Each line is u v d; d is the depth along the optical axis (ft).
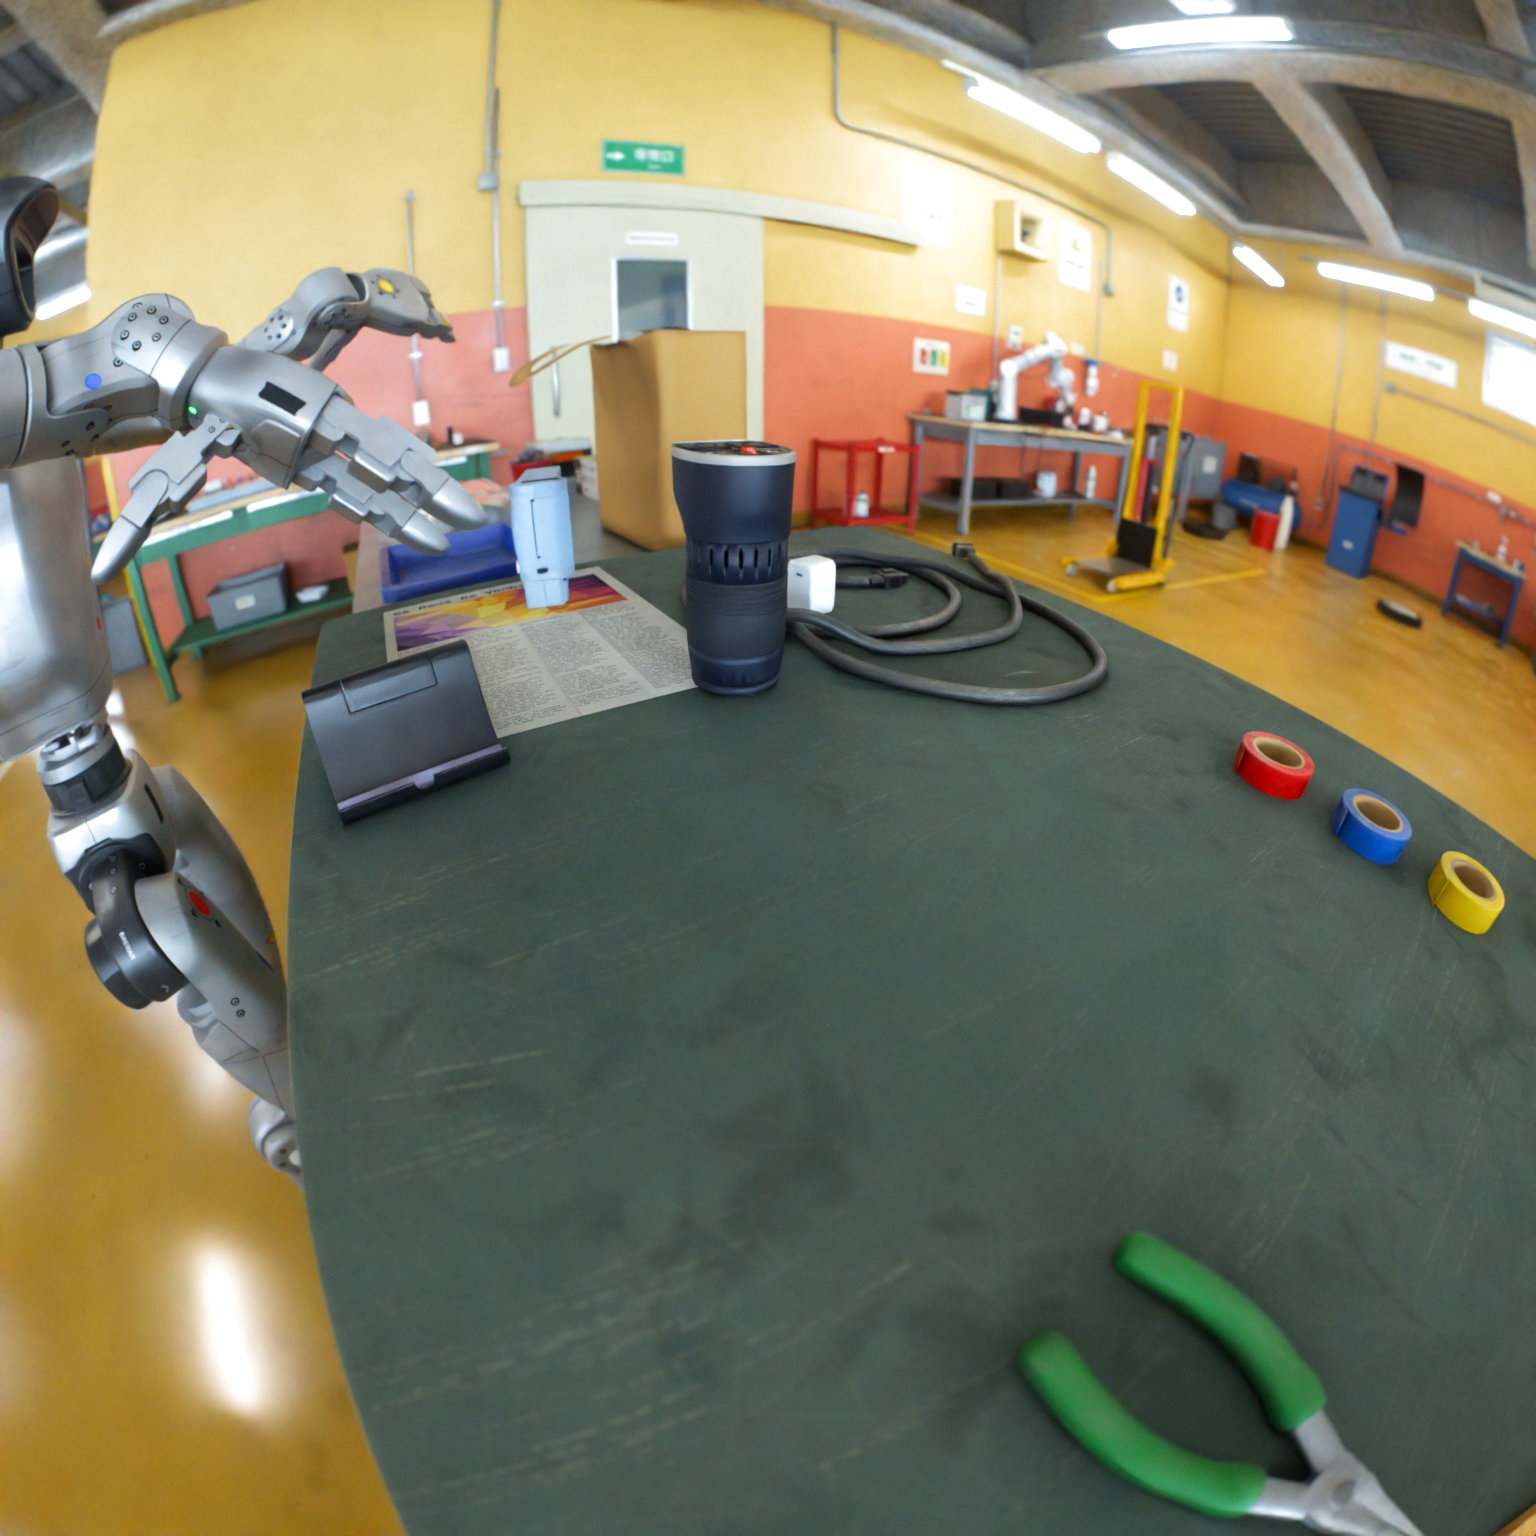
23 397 0.440
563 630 1.796
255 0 3.295
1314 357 15.902
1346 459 16.509
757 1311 0.462
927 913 0.895
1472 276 8.219
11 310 0.619
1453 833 0.962
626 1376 0.403
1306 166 11.365
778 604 1.360
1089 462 18.145
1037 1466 0.303
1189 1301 0.383
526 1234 0.515
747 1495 0.309
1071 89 9.317
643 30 7.052
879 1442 0.347
